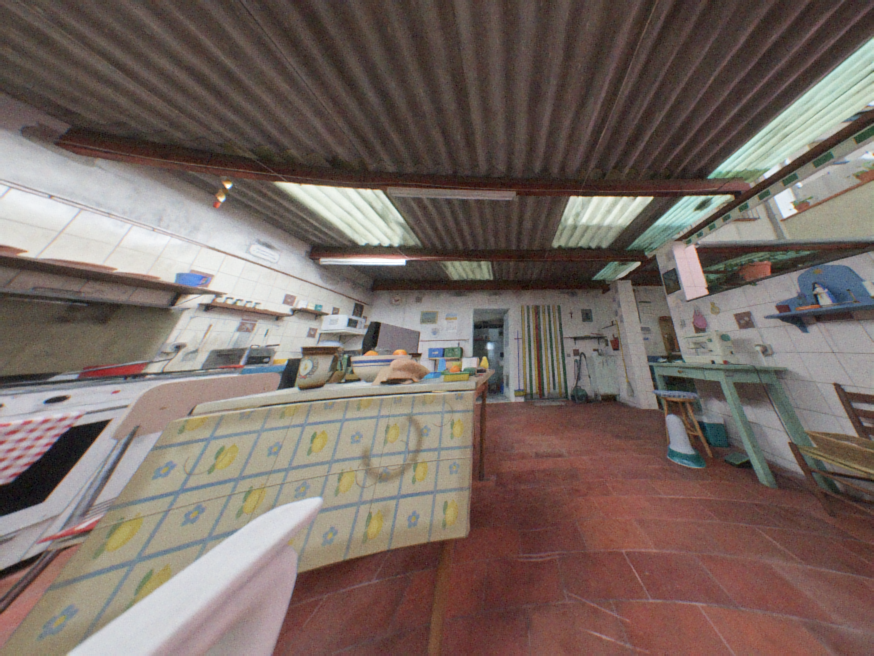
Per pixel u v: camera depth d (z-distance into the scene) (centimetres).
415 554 105.4
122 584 59.3
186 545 60.6
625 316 407.3
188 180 231.8
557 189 213.9
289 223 288.4
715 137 195.4
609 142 192.6
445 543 69.4
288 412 68.2
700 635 81.0
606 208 274.5
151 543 60.8
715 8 130.9
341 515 62.0
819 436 142.8
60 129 193.3
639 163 211.7
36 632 58.1
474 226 303.9
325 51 138.4
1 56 169.5
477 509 128.8
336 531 61.1
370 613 87.6
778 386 181.0
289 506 29.2
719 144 196.9
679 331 278.2
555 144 189.3
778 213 623.3
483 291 504.4
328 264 368.3
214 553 24.6
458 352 431.9
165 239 220.5
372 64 144.1
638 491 143.9
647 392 368.2
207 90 162.9
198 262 235.4
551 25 128.2
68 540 77.7
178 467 64.4
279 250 298.3
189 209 233.2
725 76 157.0
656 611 84.8
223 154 199.9
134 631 19.8
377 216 280.5
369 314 469.4
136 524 61.7
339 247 342.8
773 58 151.5
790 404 177.6
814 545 120.6
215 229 246.6
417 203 251.5
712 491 149.3
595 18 124.6
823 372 167.4
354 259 337.5
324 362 83.0
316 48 136.7
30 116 187.2
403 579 96.1
